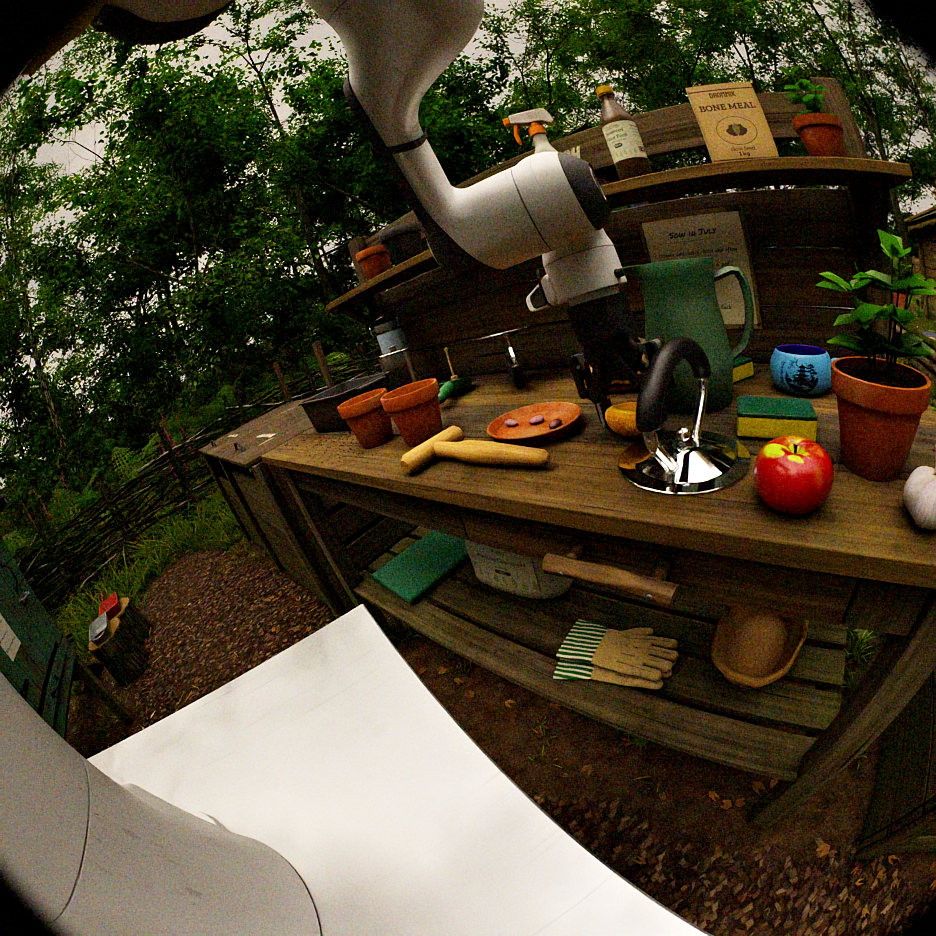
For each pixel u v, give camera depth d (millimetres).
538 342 927
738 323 593
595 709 661
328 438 952
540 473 452
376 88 173
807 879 278
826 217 366
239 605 1918
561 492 400
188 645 1659
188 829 103
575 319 409
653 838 569
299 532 1406
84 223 4262
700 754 497
